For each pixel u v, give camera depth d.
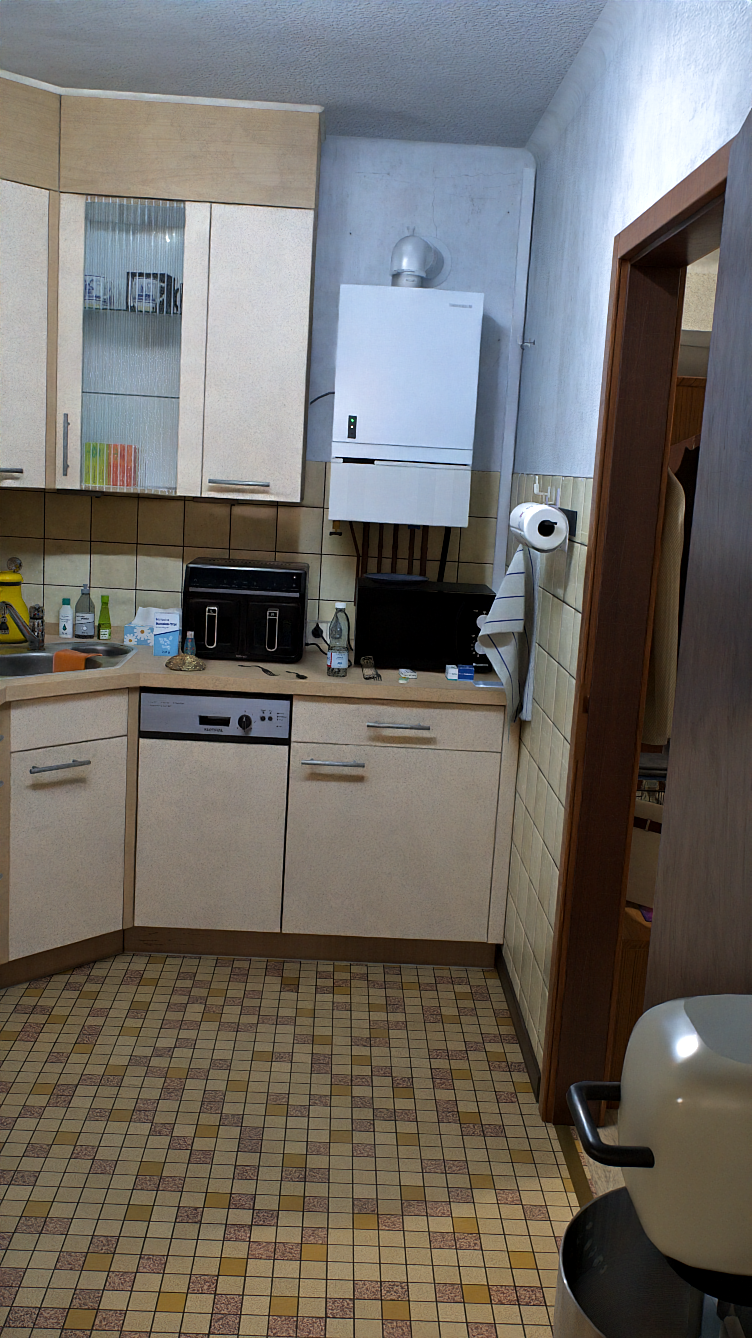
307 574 3.846
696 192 1.991
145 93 3.502
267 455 3.697
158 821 3.602
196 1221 2.445
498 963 3.724
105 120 3.525
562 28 2.802
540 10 2.701
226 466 3.700
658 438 2.620
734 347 1.451
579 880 2.783
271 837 3.619
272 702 3.549
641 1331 0.794
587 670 2.714
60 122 3.523
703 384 2.677
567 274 3.252
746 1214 0.624
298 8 2.774
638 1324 0.794
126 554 4.087
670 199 2.155
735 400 1.406
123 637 4.113
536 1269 2.359
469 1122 2.876
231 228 3.585
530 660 3.433
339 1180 2.613
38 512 4.057
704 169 1.952
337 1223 2.465
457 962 3.758
